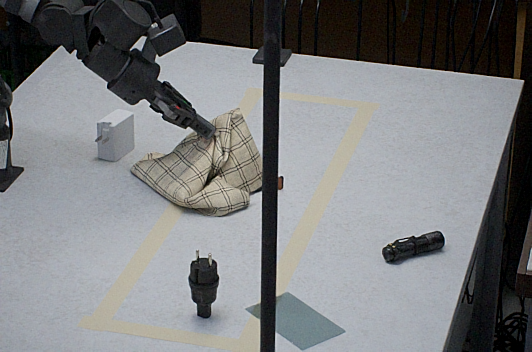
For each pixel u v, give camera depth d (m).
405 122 2.600
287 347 1.984
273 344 1.780
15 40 3.181
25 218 2.284
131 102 2.287
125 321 2.035
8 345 1.981
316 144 2.520
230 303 2.078
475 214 2.312
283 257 2.190
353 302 2.084
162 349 1.977
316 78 2.762
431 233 2.205
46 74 2.770
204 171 2.321
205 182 2.321
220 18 3.874
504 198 2.824
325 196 2.357
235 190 2.305
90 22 2.227
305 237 2.242
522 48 3.148
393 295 2.102
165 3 3.039
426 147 2.515
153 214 2.300
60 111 2.623
